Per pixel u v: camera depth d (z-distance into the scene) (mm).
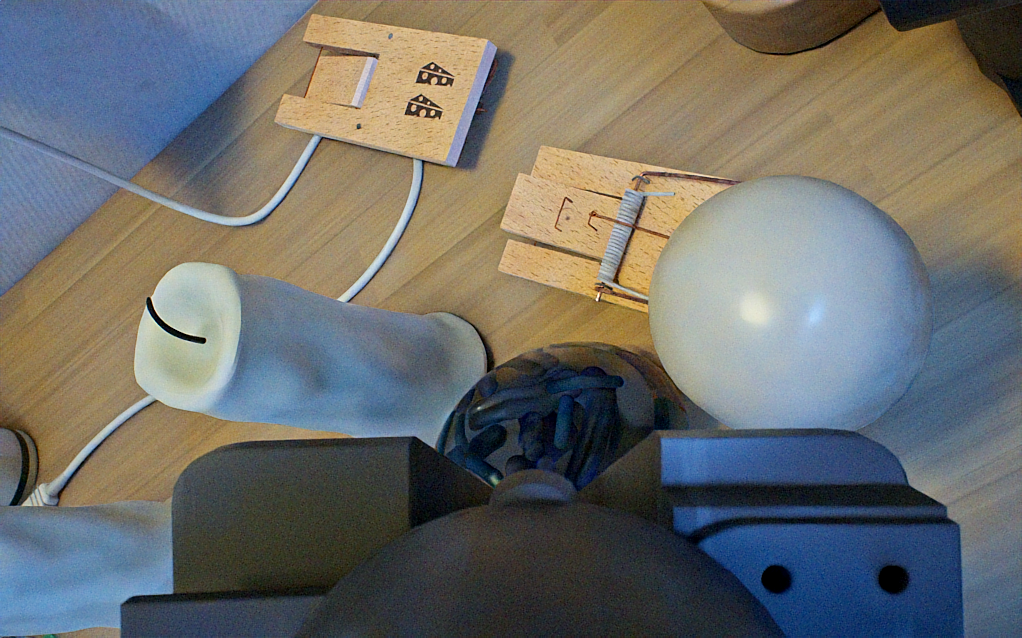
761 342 196
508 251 360
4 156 473
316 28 424
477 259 376
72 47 437
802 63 321
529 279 354
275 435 413
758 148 323
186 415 445
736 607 81
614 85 359
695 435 120
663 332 215
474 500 159
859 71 311
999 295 275
